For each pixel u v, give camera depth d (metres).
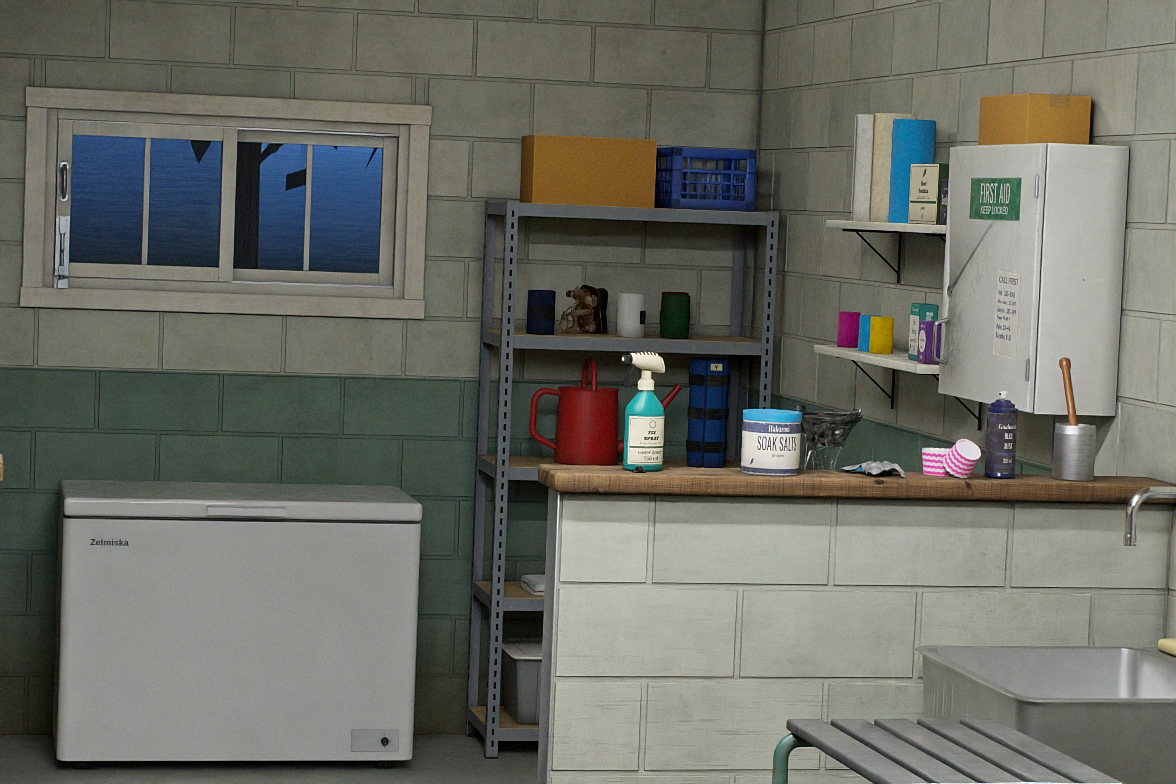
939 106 7.745
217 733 8.664
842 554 6.014
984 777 4.104
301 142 9.255
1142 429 6.341
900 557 6.042
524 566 9.474
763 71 9.506
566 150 9.045
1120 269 6.462
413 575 8.758
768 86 9.440
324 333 9.275
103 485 8.897
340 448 9.314
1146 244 6.345
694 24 9.461
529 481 9.456
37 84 9.023
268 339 9.238
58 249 9.077
